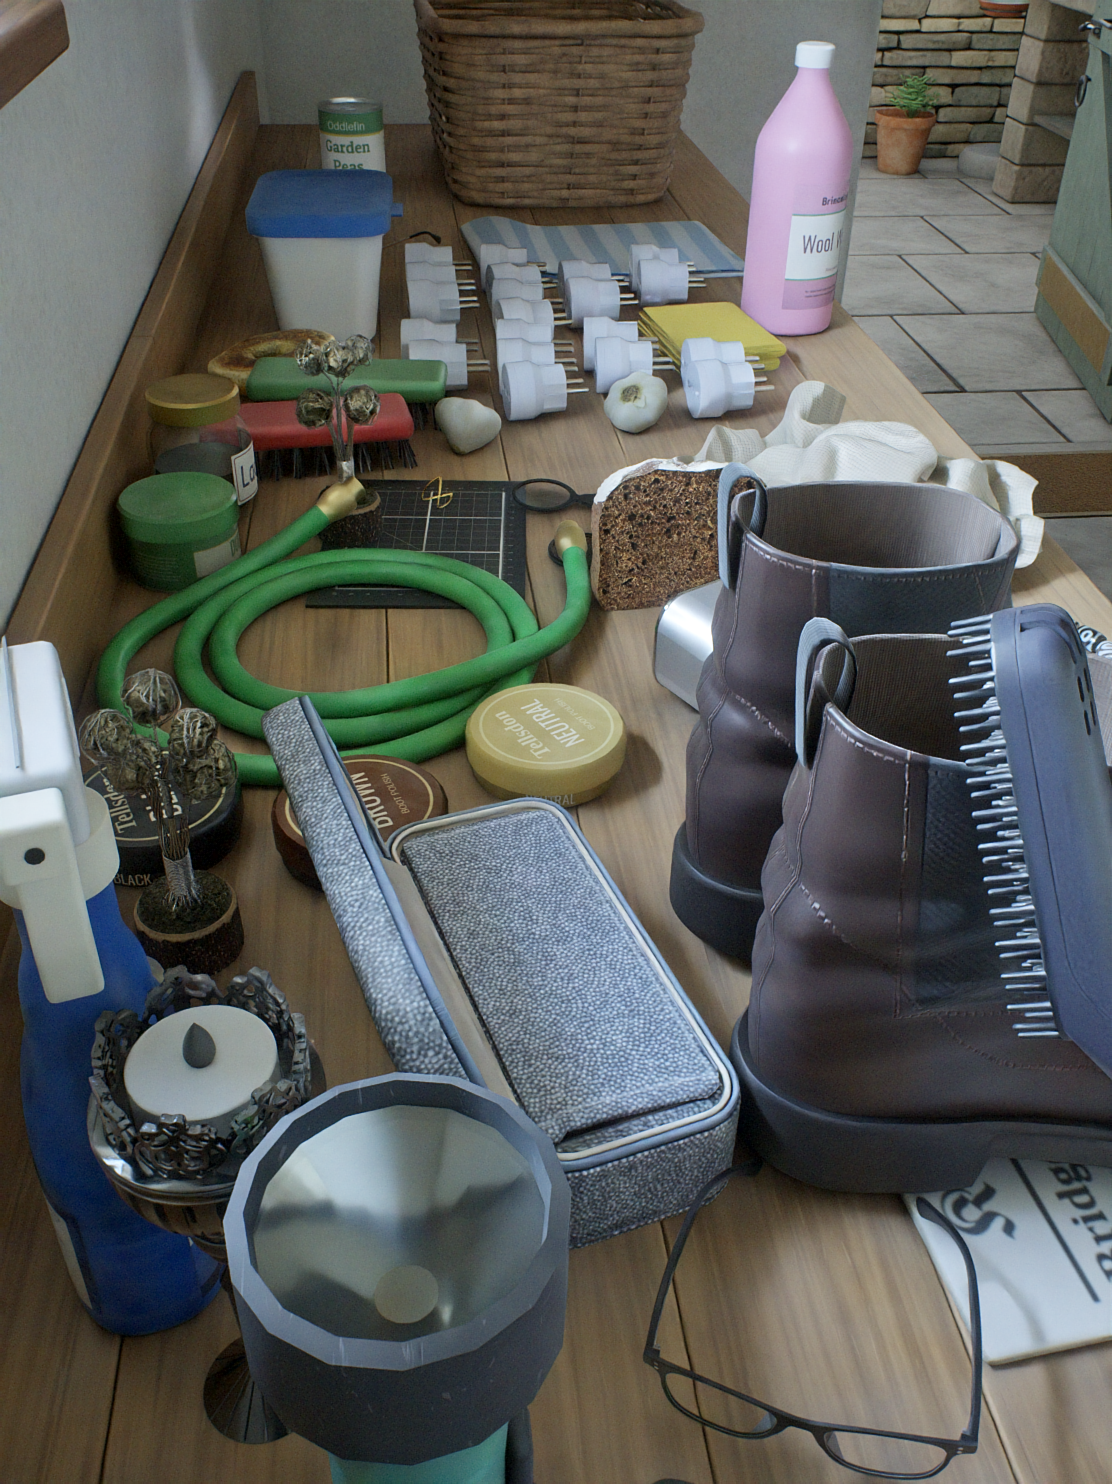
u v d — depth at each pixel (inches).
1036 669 12.81
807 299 47.86
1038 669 12.80
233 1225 9.05
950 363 150.09
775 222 46.59
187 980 13.83
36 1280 17.65
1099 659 16.53
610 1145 17.43
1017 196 208.72
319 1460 15.84
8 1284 17.60
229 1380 16.25
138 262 41.93
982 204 208.75
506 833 22.52
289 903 23.68
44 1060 14.97
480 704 27.10
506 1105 9.90
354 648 30.68
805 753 15.68
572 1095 18.04
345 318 46.41
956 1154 18.09
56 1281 17.65
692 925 22.38
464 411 38.67
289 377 40.11
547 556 34.52
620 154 61.74
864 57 95.30
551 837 22.47
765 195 46.44
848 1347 17.12
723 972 22.50
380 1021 15.13
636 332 44.39
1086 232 145.60
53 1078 14.96
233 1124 12.51
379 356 46.37
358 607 32.12
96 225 36.19
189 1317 17.03
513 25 57.41
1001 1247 18.08
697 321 47.05
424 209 62.31
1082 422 136.69
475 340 44.86
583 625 30.89
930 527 20.88
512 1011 19.26
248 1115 12.49
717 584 28.56
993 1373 16.86
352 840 17.35
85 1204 15.33
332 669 29.94
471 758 26.24
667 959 22.73
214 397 33.97
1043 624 13.00
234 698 28.92
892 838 15.21
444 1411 8.69
